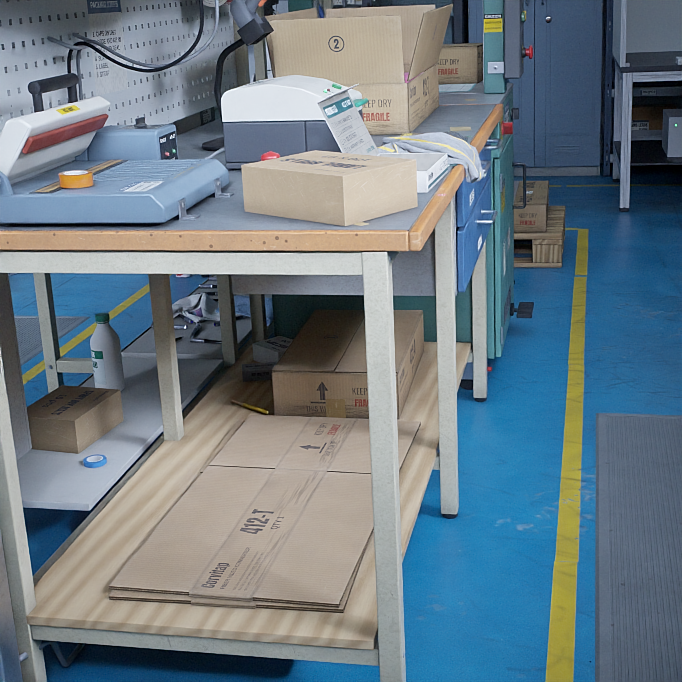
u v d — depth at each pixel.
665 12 6.361
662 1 6.346
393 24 2.564
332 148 2.213
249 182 1.852
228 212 1.878
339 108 2.061
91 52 2.307
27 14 2.045
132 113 2.518
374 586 2.070
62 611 2.037
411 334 3.080
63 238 1.793
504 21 3.308
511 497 2.780
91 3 2.301
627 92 5.681
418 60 2.699
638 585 2.356
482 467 2.954
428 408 2.894
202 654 2.196
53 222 1.816
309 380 2.841
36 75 2.082
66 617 2.017
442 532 2.625
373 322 1.736
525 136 6.863
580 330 4.008
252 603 2.018
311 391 2.849
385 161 1.823
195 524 2.301
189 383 3.242
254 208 1.859
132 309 4.528
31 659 2.056
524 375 3.598
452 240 2.492
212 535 2.253
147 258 1.783
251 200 1.859
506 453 3.032
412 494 2.425
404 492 2.436
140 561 2.168
